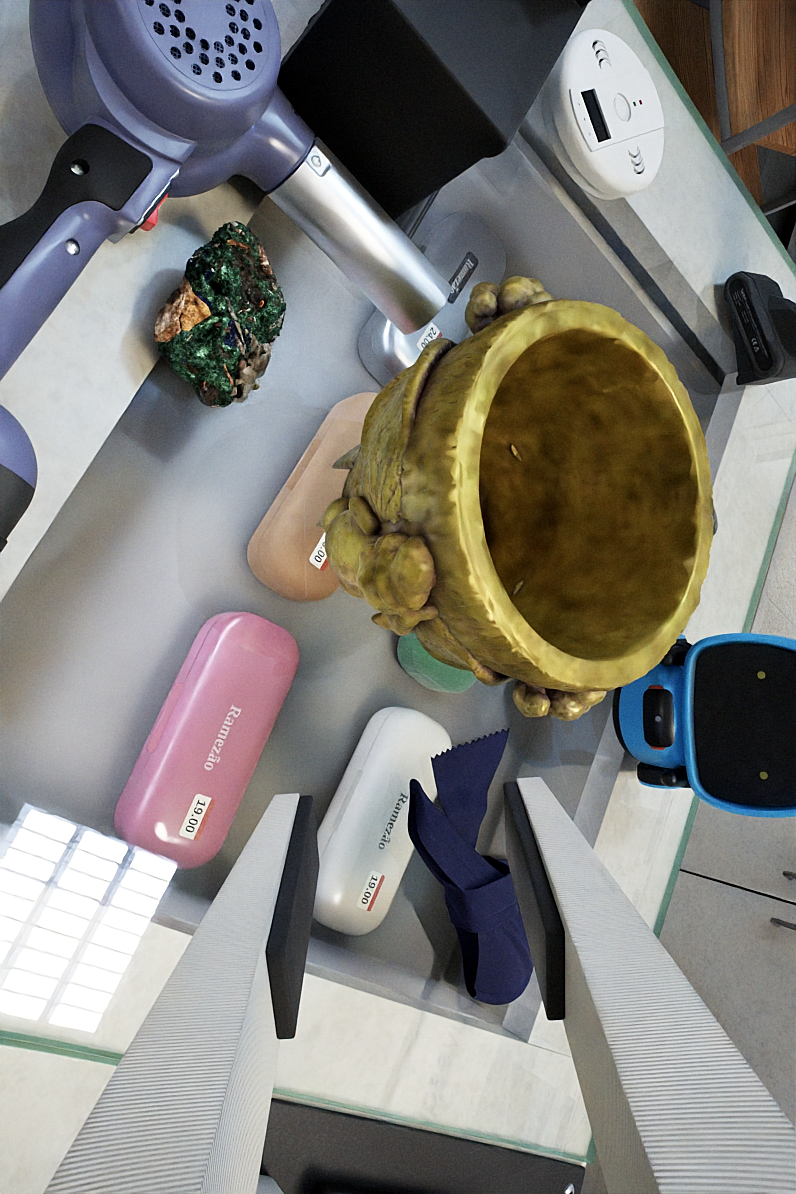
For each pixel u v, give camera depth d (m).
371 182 0.387
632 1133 0.059
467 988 0.451
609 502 0.408
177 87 0.276
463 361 0.296
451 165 0.358
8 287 0.270
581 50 0.506
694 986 1.500
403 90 0.333
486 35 0.330
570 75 0.500
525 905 0.097
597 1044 0.069
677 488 0.380
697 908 1.577
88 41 0.275
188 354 0.345
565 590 0.410
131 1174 0.056
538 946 0.088
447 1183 0.452
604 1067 0.067
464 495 0.283
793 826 1.527
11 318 0.272
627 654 0.339
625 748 0.538
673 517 0.382
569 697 0.336
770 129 1.496
